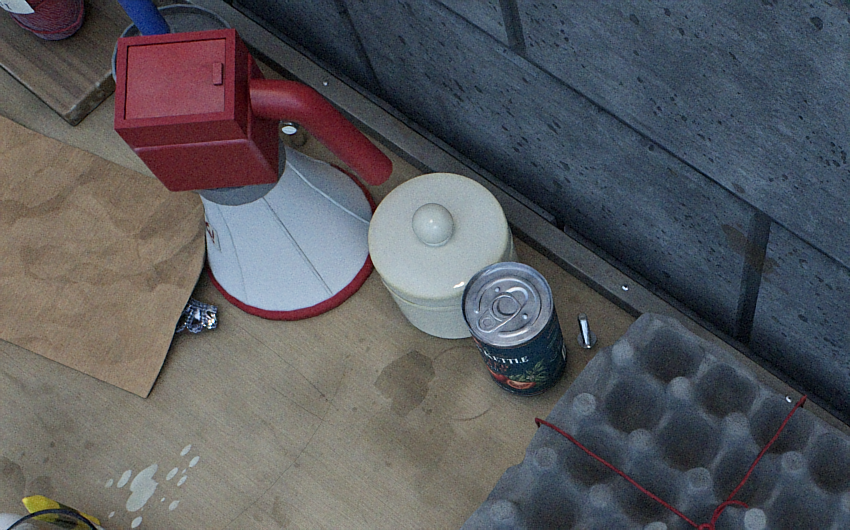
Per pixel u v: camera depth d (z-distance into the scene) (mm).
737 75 516
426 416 780
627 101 607
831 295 648
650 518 698
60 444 775
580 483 681
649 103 593
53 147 837
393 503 763
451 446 774
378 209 742
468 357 792
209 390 786
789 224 606
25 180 830
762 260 679
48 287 806
